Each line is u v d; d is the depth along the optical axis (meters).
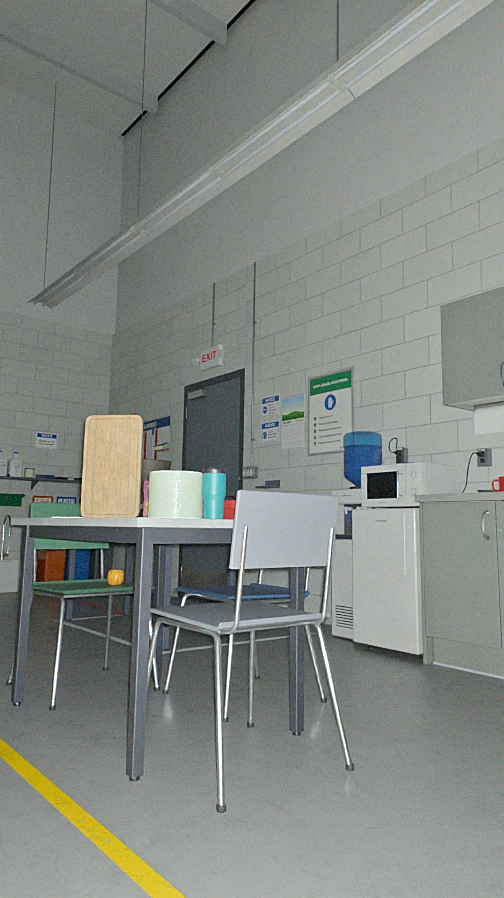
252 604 2.197
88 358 8.006
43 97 7.956
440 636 3.316
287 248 5.571
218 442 6.100
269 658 3.462
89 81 7.366
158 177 7.834
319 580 4.849
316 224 5.421
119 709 2.472
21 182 7.777
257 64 6.374
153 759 1.952
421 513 3.485
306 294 5.309
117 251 5.959
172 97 7.750
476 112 4.266
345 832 1.509
